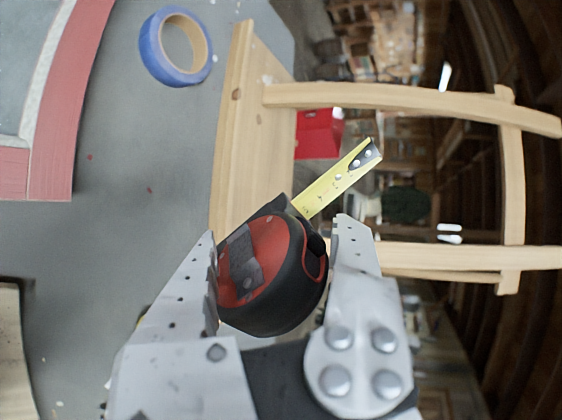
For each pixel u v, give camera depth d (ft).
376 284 0.189
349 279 0.196
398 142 29.152
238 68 1.072
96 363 0.572
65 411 0.419
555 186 4.284
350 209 11.327
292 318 0.295
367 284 0.189
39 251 0.455
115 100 0.638
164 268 0.871
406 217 9.197
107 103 0.615
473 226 11.551
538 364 3.804
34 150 0.367
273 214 0.374
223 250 0.404
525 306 5.633
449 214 18.646
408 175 38.535
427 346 10.554
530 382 3.821
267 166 1.437
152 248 0.820
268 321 0.285
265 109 1.378
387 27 14.448
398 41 15.860
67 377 0.466
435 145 24.436
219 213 1.060
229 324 0.299
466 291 11.426
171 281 0.244
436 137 24.337
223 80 1.109
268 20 1.437
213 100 1.062
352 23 13.627
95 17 0.421
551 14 2.594
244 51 1.067
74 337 0.521
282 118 1.582
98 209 0.627
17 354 0.315
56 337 0.467
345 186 0.410
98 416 0.520
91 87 0.554
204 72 0.886
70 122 0.440
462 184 15.078
